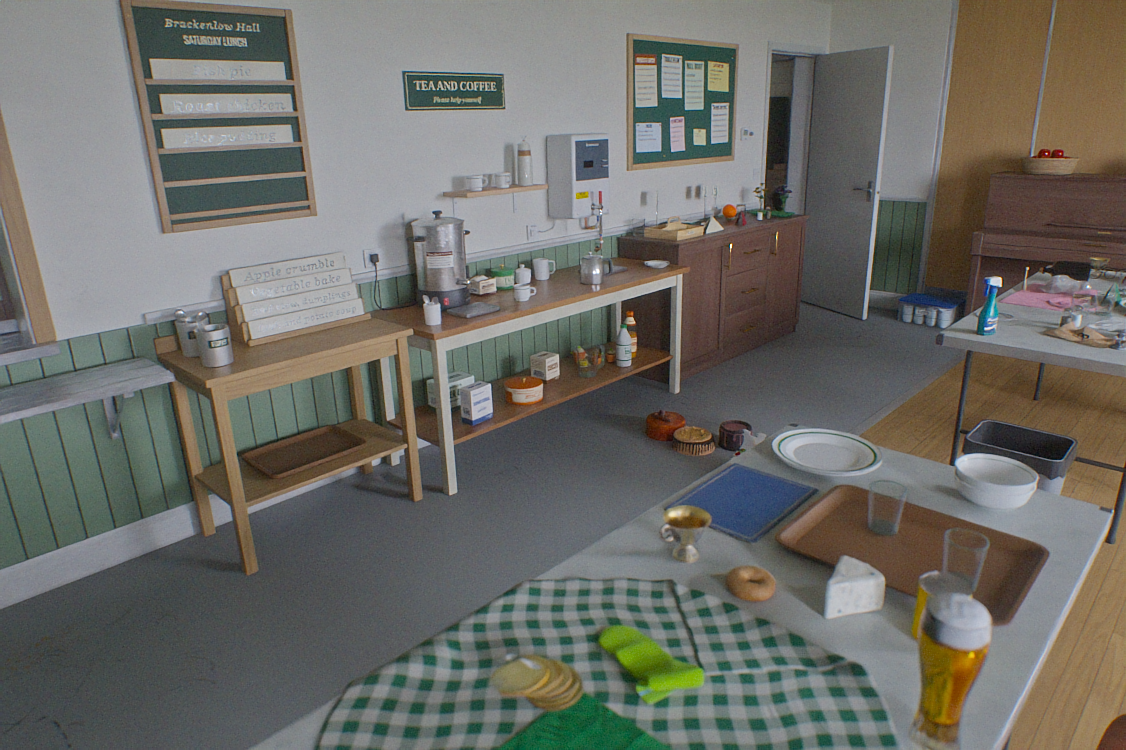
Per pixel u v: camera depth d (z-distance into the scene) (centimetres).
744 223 491.0
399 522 307.4
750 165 551.6
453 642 121.8
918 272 595.7
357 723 106.5
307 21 294.3
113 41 248.3
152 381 244.2
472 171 368.6
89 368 263.3
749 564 142.0
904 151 580.4
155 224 269.9
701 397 435.1
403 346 302.5
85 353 261.4
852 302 594.0
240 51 277.3
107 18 245.6
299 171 303.7
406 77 330.0
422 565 276.7
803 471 178.6
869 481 172.6
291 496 330.9
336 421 341.4
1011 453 248.6
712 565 142.1
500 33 363.3
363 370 346.3
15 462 252.5
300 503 325.5
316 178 310.9
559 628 125.6
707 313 464.9
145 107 256.9
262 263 301.8
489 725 105.5
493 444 380.0
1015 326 292.8
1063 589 130.9
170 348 279.8
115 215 259.8
